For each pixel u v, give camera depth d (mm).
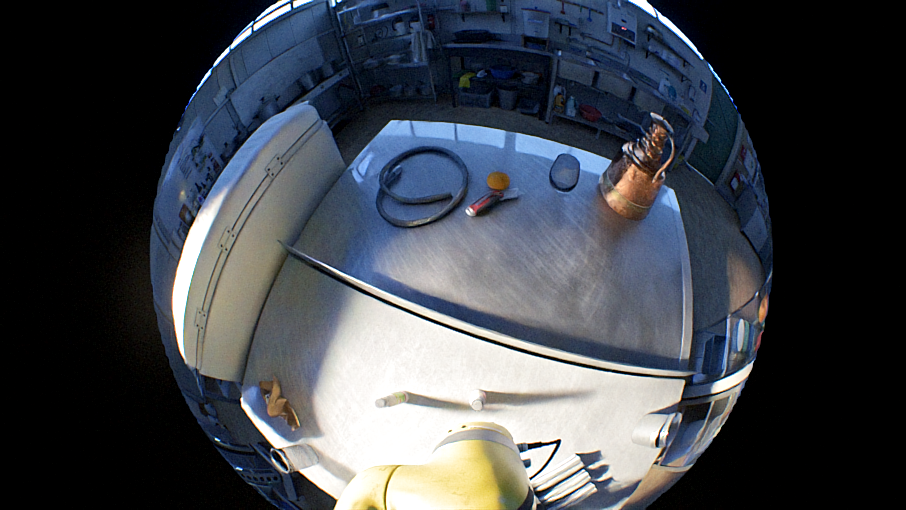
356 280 438
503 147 693
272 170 456
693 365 894
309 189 624
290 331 462
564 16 1167
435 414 369
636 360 365
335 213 626
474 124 2263
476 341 433
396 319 466
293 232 610
